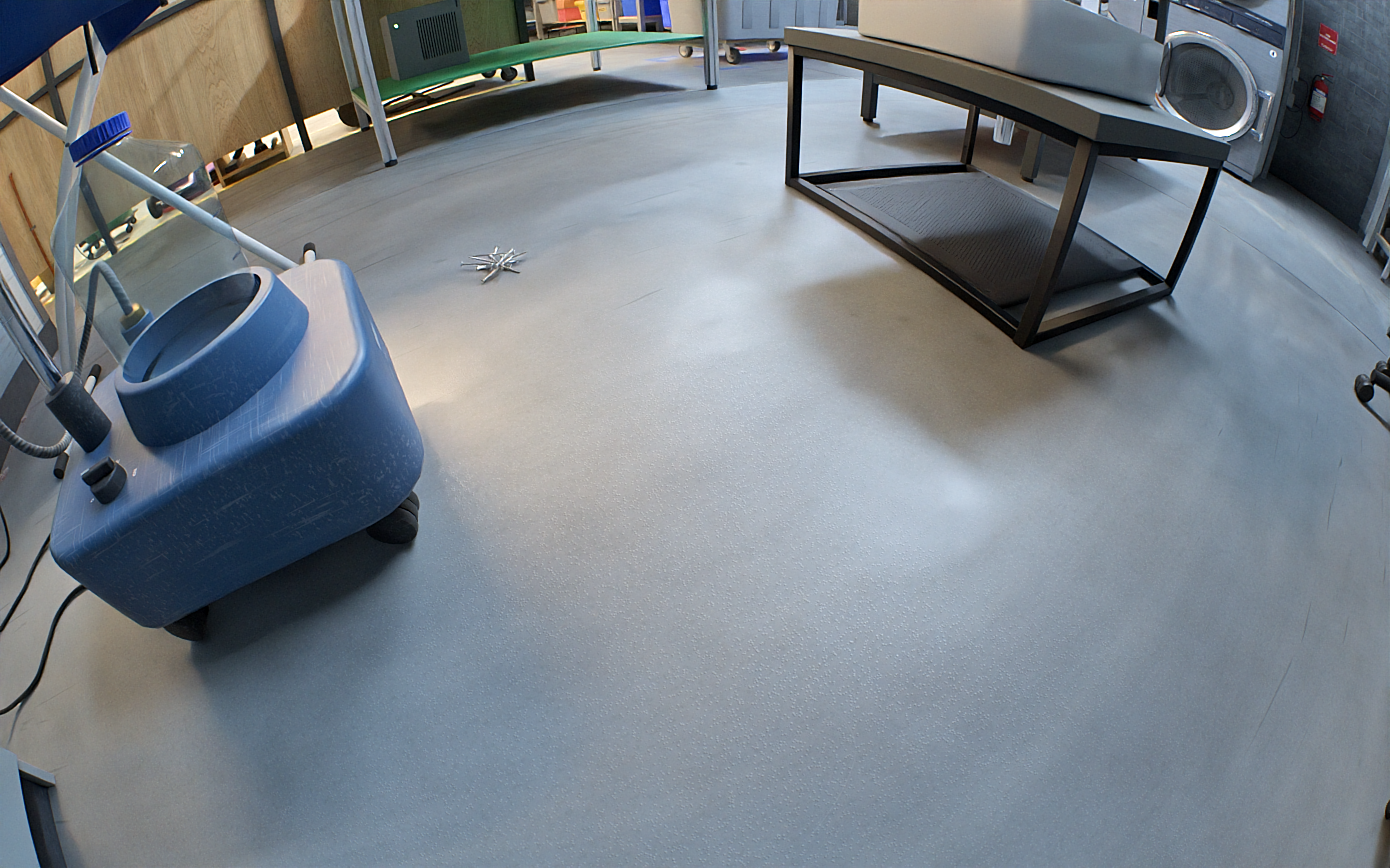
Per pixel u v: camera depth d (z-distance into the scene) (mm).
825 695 366
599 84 1968
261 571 360
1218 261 884
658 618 420
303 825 271
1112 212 1013
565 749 343
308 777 304
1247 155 1559
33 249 1135
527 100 1843
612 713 364
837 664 383
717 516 487
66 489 271
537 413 587
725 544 466
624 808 310
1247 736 250
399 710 358
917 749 327
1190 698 300
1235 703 279
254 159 1810
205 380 302
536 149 1286
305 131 1791
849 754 331
